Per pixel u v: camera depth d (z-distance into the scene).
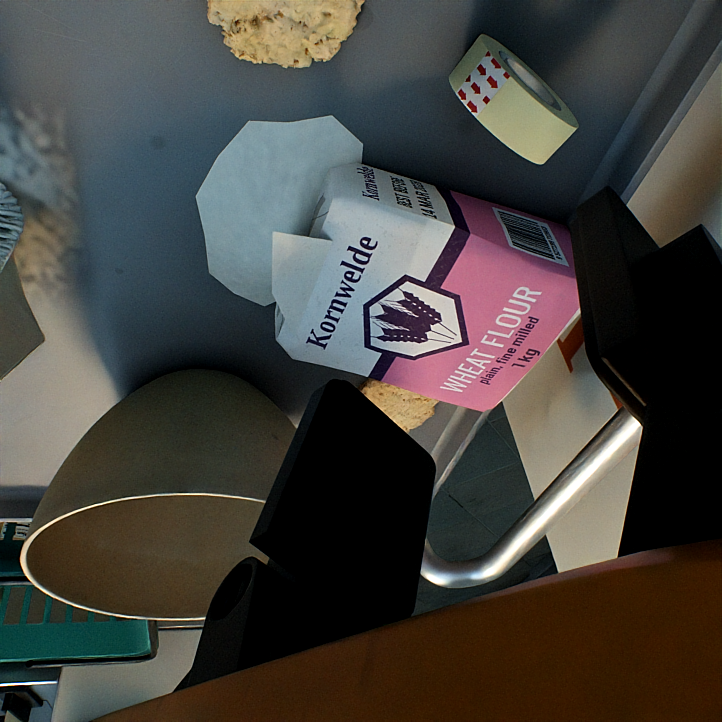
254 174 0.282
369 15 0.244
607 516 0.502
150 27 0.239
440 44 0.256
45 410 0.414
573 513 0.548
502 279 0.293
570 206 0.328
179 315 0.359
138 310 0.353
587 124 0.291
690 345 0.055
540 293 0.299
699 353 0.055
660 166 0.471
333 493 0.102
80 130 0.268
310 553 0.094
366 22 0.246
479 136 0.290
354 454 0.111
